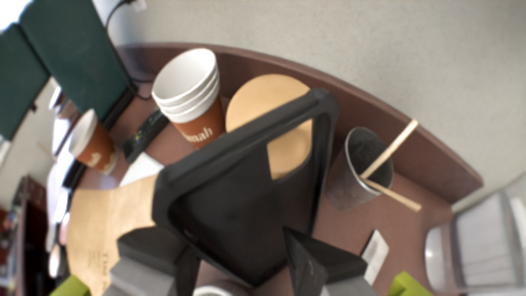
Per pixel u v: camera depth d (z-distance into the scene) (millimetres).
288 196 86
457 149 115
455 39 59
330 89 173
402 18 89
